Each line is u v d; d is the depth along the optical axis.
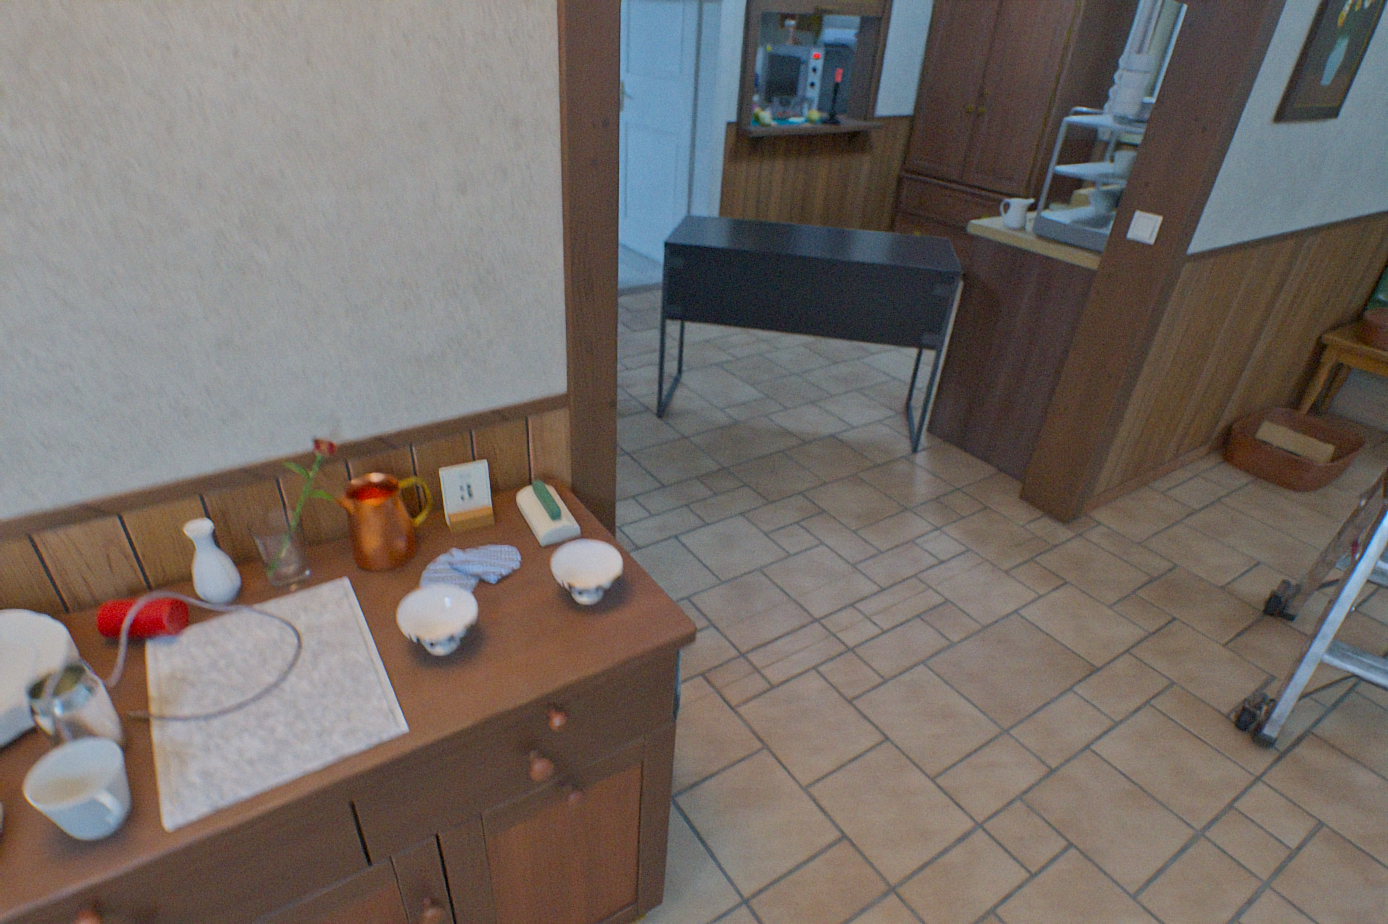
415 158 1.002
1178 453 3.040
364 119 0.948
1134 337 2.368
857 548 2.577
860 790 1.774
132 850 0.749
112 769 0.784
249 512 1.103
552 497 1.215
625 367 3.772
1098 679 2.102
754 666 2.101
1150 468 2.950
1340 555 2.076
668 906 1.528
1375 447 3.361
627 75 5.004
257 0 0.836
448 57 0.966
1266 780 1.835
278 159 0.919
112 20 0.780
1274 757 1.895
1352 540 2.023
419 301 1.097
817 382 3.707
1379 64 2.396
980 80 4.661
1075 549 2.619
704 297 2.992
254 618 1.027
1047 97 4.347
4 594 0.978
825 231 3.142
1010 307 2.825
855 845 1.658
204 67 0.839
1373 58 2.353
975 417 3.086
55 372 0.899
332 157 0.950
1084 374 2.536
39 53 0.763
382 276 1.052
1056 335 2.701
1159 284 2.267
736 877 1.584
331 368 1.075
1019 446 2.947
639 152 5.134
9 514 0.944
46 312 0.867
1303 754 1.905
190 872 0.798
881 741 1.899
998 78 4.569
